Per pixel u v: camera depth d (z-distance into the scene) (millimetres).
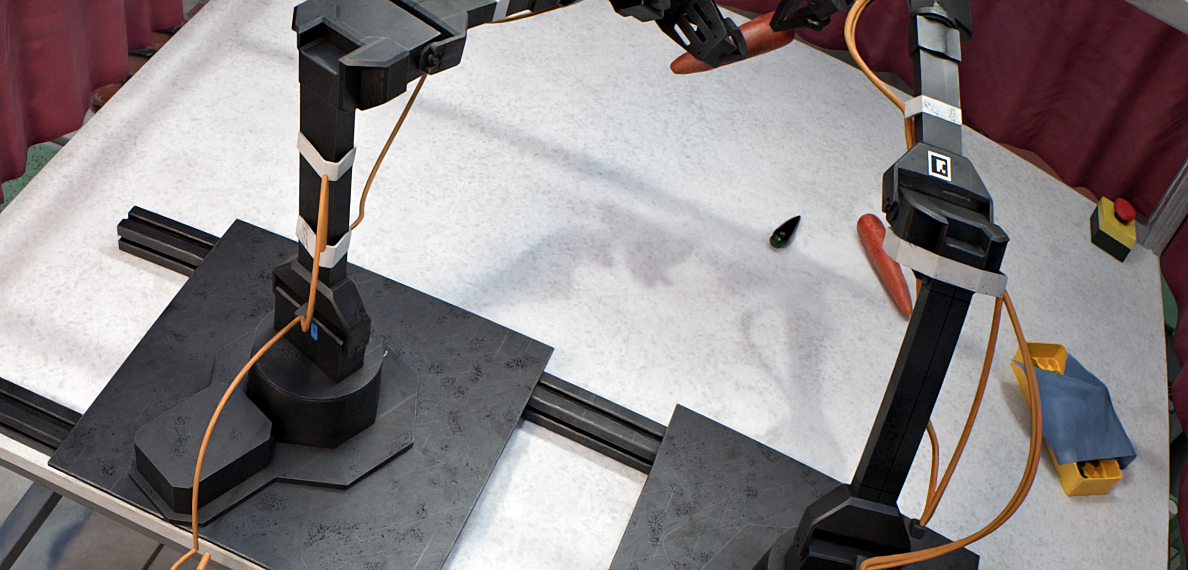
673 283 1373
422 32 845
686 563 1130
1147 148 1366
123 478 1185
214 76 1562
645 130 1514
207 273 1317
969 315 1361
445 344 1264
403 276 1375
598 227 1418
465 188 1449
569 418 1232
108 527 2059
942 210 808
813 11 983
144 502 1171
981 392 861
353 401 1143
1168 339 1675
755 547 1127
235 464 1135
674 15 1052
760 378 1302
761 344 1327
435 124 1511
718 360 1314
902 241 829
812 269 1391
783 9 1015
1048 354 1307
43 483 1305
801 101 1565
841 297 1368
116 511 1245
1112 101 1351
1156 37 1228
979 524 1202
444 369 1248
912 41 866
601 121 1521
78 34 1422
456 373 1245
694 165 1481
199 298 1299
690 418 1216
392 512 1162
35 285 1374
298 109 1525
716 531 1147
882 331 1342
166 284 1371
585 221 1423
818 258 1401
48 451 1245
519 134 1503
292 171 1464
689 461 1189
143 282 1373
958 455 892
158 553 2038
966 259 801
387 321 1281
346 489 1174
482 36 1612
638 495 1224
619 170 1471
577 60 1589
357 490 1175
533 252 1395
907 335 864
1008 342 1340
